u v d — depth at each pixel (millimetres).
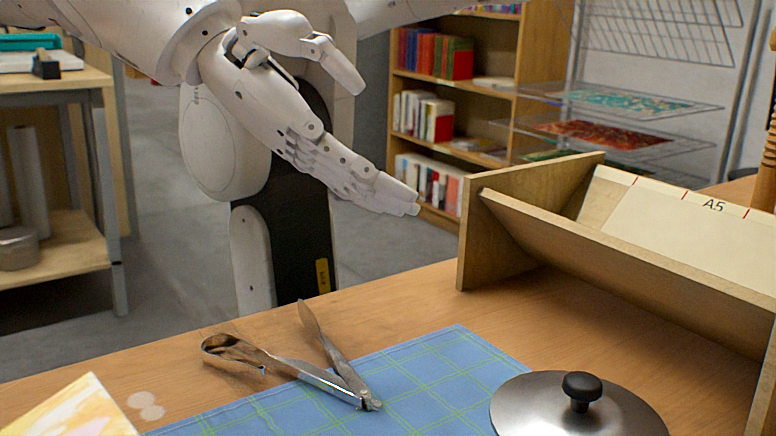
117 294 2348
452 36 3122
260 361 520
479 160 2980
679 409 484
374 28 994
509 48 3101
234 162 833
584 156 703
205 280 2683
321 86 916
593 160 714
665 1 2453
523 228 617
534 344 564
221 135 839
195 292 2580
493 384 504
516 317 608
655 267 480
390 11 951
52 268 2235
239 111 461
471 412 471
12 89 1940
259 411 463
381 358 533
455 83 3019
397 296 640
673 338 581
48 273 2198
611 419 447
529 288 666
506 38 3105
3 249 2169
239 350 533
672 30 2451
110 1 427
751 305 426
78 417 246
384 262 2909
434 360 533
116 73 2801
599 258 546
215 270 2775
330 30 878
